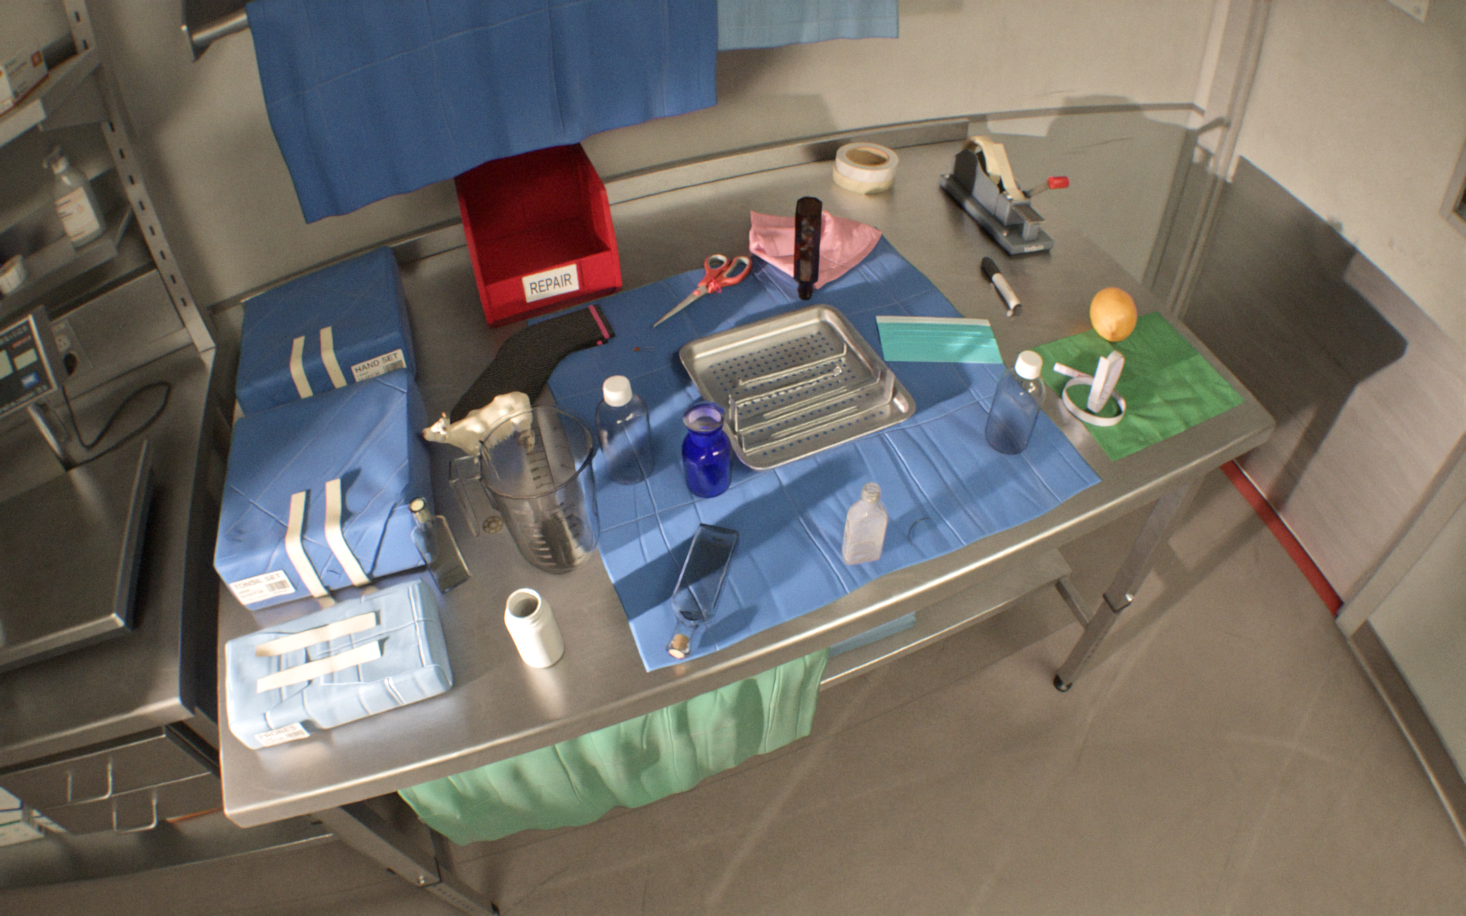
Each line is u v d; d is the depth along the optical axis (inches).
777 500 36.41
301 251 48.33
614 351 43.56
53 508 33.26
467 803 36.39
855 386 40.96
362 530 31.34
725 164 55.40
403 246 49.91
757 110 54.99
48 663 29.77
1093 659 68.14
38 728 27.17
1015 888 54.74
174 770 34.22
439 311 46.96
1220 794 57.45
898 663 69.33
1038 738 63.46
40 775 29.85
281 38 27.26
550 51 33.66
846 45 53.31
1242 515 78.15
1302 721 60.71
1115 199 75.52
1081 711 64.76
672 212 53.27
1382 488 60.54
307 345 39.49
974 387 41.04
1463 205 111.56
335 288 43.14
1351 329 60.34
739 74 52.32
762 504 36.28
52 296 39.87
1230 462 83.49
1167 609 71.00
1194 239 77.51
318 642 29.38
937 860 57.06
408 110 32.54
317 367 38.84
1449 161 41.90
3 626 27.81
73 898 49.03
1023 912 53.27
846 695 67.51
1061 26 57.52
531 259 49.52
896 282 47.28
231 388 52.76
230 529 31.08
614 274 45.26
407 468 33.27
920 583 33.24
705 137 55.14
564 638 31.97
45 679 29.11
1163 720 63.18
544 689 30.42
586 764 38.14
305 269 49.29
